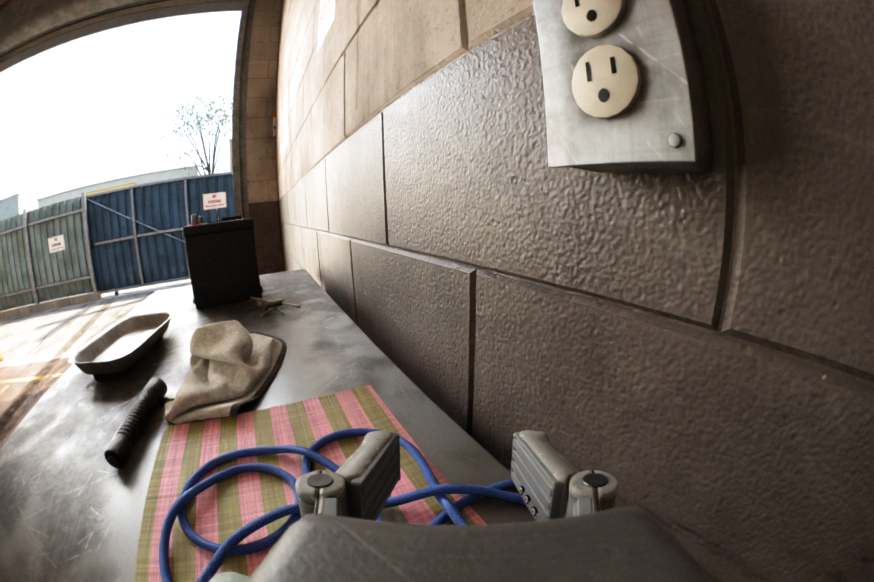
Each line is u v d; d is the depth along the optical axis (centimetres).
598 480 7.1
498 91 21.4
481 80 22.7
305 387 34.6
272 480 20.2
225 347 34.5
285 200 193.7
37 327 250.5
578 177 17.2
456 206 28.9
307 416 28.9
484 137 23.9
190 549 12.4
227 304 68.4
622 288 15.7
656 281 13.8
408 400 32.3
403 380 36.3
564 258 19.2
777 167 7.3
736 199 9.6
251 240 69.5
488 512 18.0
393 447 11.1
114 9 123.4
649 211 13.6
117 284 437.4
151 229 459.9
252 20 209.3
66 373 29.4
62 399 23.2
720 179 9.9
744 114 8.0
